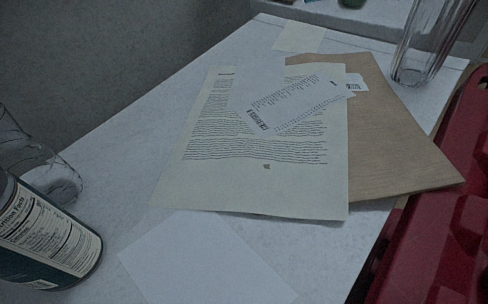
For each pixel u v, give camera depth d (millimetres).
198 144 317
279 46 438
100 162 314
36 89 337
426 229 225
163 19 435
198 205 270
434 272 205
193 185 285
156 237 255
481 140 271
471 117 296
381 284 209
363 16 488
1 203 159
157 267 238
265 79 378
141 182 294
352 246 240
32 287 215
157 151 320
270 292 221
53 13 322
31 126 348
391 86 365
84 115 395
